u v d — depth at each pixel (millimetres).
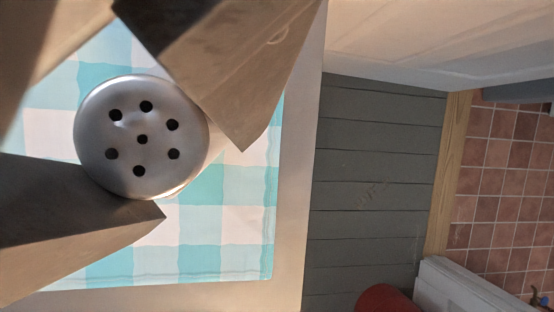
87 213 68
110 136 79
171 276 187
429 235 1367
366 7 544
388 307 1194
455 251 1423
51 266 65
